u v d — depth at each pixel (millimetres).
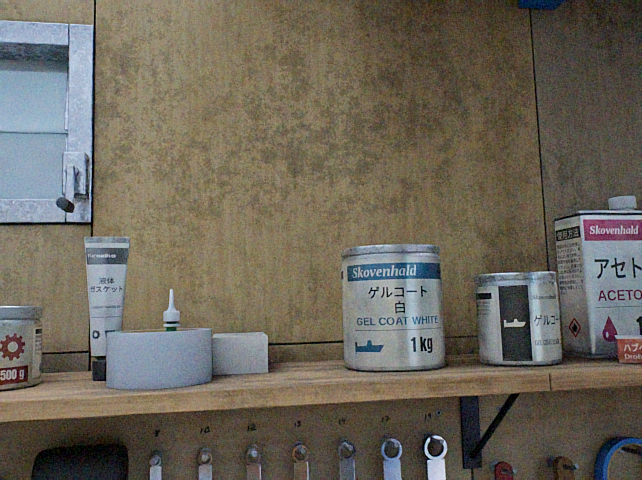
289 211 796
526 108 873
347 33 839
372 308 623
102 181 760
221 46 807
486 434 703
